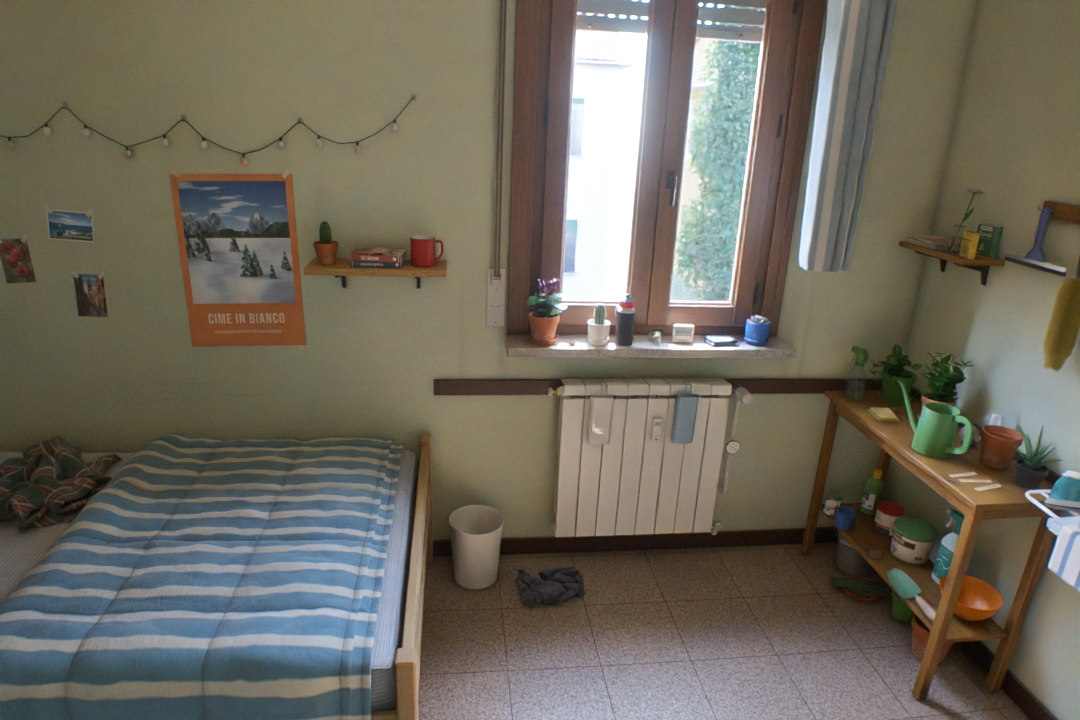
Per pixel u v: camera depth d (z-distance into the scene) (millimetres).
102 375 2453
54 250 2295
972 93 2399
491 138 2341
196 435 2567
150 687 1442
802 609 2608
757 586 2735
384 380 2580
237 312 2434
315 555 1843
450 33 2219
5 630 1494
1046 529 2012
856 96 2139
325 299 2456
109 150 2214
